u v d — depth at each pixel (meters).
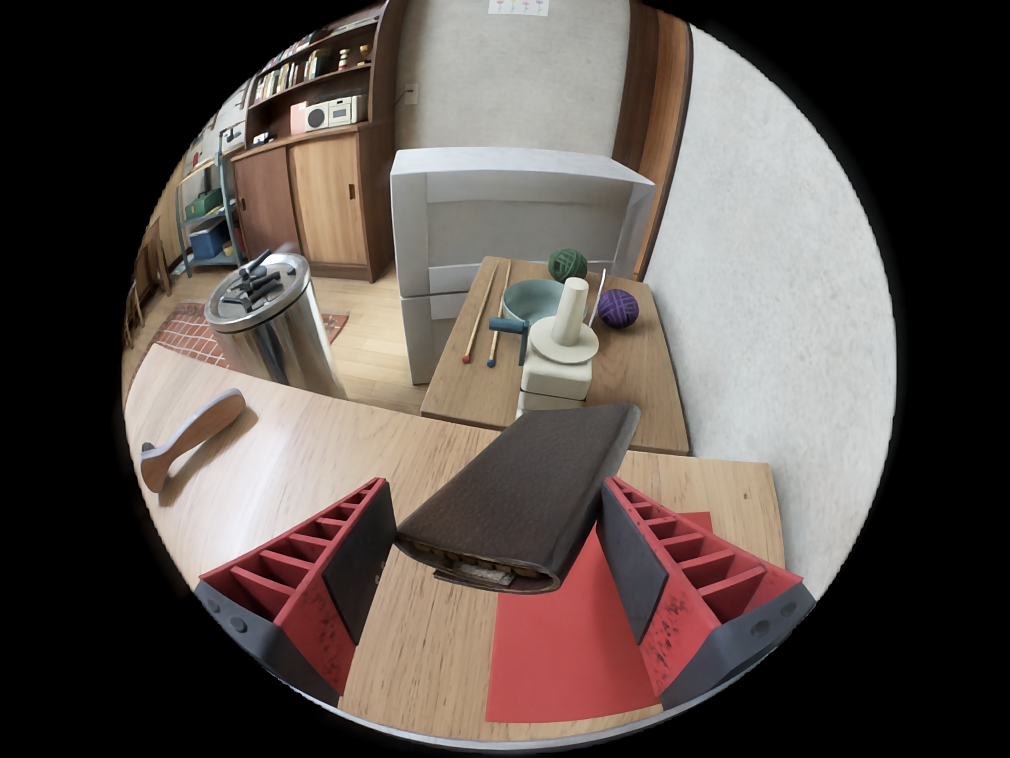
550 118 1.388
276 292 0.669
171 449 0.181
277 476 0.219
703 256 0.511
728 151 0.393
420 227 0.874
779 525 0.212
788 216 0.268
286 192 1.397
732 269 0.412
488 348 0.556
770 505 0.228
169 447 0.180
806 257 0.244
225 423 0.232
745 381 0.360
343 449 0.245
